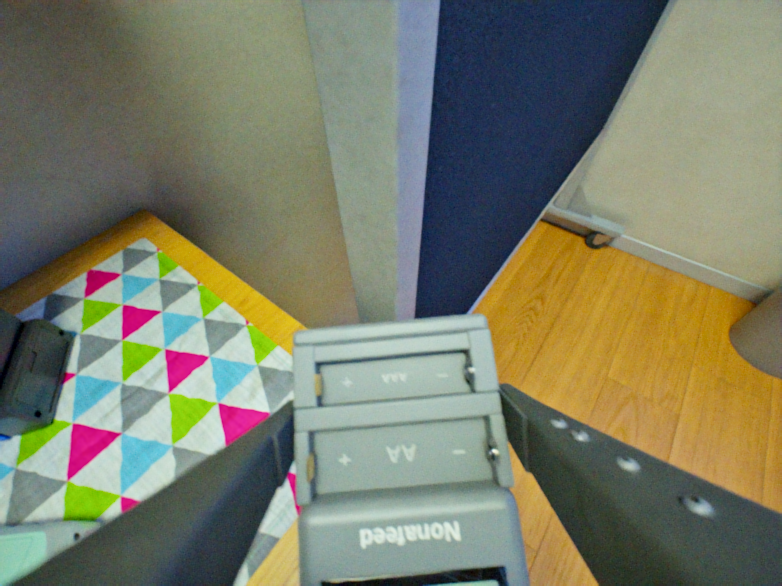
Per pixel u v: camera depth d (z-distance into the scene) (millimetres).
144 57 322
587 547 57
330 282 805
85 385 254
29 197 305
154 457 221
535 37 255
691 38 875
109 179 347
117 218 370
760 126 903
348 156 175
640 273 1294
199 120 389
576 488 59
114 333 282
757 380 1026
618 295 1237
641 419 972
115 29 296
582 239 1417
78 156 318
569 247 1393
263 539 192
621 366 1071
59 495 210
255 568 184
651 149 1086
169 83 348
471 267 486
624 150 1135
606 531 50
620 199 1246
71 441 229
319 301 807
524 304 1231
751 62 840
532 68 283
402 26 115
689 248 1211
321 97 158
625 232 1316
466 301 598
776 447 913
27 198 304
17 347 234
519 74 266
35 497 210
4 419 212
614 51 555
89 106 307
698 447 921
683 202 1129
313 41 139
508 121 301
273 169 508
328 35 133
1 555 173
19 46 258
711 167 1023
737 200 1037
